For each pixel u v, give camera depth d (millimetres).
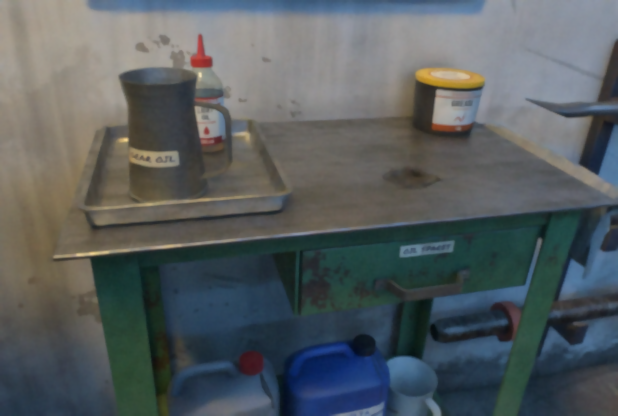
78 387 1132
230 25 873
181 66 883
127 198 643
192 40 868
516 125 1116
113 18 823
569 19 1033
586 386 1523
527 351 838
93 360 1110
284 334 1216
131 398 670
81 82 854
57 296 1019
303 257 649
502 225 707
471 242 710
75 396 1141
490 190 715
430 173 762
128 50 850
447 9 959
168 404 856
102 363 1120
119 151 786
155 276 1021
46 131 874
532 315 801
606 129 1145
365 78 979
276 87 942
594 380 1546
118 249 541
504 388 867
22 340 1044
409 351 1310
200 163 643
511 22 1004
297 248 637
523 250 743
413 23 954
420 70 950
